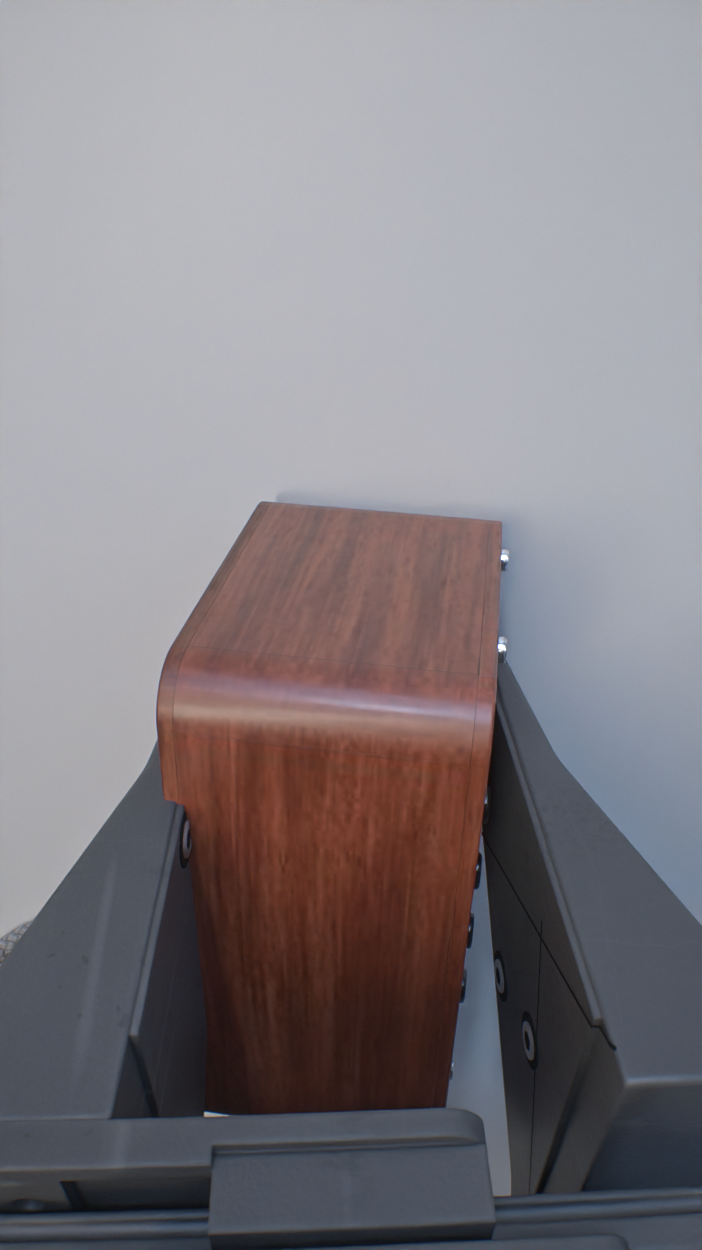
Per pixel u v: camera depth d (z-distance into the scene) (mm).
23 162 162
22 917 258
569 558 184
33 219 166
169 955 127
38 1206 103
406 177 155
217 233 163
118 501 191
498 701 154
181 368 176
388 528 169
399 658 131
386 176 155
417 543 164
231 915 146
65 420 184
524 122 148
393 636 136
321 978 150
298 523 169
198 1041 152
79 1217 99
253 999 155
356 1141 100
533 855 135
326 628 138
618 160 149
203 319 171
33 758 229
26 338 177
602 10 139
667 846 215
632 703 198
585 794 138
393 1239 97
